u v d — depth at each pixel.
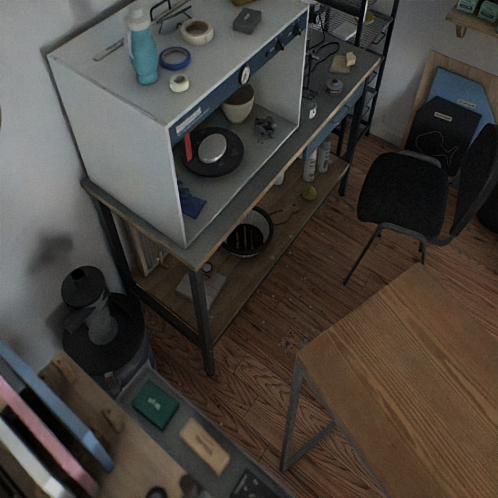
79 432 0.832
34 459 0.806
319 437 2.045
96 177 1.706
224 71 1.350
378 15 2.679
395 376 1.184
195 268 1.535
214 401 2.163
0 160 1.470
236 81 1.400
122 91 1.293
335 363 1.204
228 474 1.008
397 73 2.896
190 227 1.616
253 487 0.968
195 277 1.631
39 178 1.627
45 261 1.820
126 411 1.063
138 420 1.074
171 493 0.961
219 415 2.126
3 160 1.479
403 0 2.614
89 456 0.956
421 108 2.852
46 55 1.451
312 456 2.024
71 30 1.488
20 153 1.521
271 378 2.229
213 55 1.398
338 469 1.994
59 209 1.767
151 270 2.245
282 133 1.907
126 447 1.013
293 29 1.558
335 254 2.658
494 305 2.467
